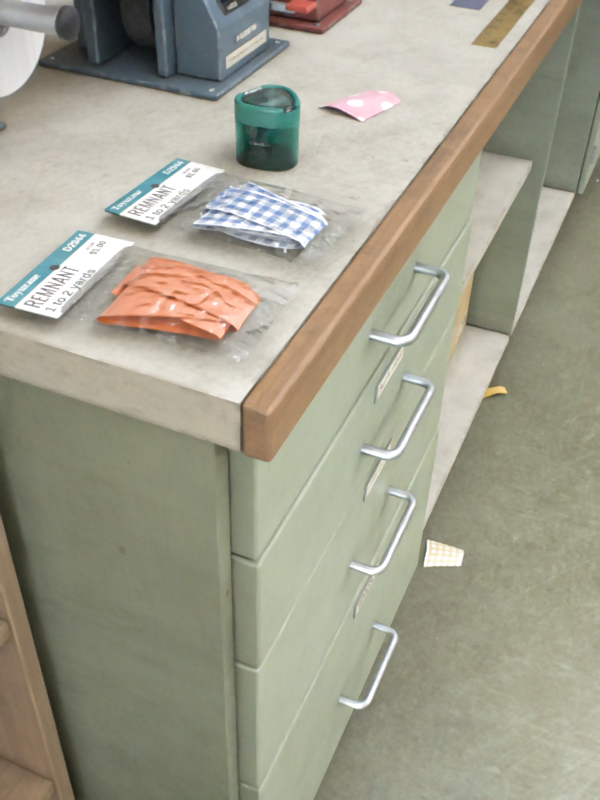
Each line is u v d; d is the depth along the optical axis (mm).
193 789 877
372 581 1112
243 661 751
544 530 1691
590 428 1911
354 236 691
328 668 1015
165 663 759
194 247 673
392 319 849
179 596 692
